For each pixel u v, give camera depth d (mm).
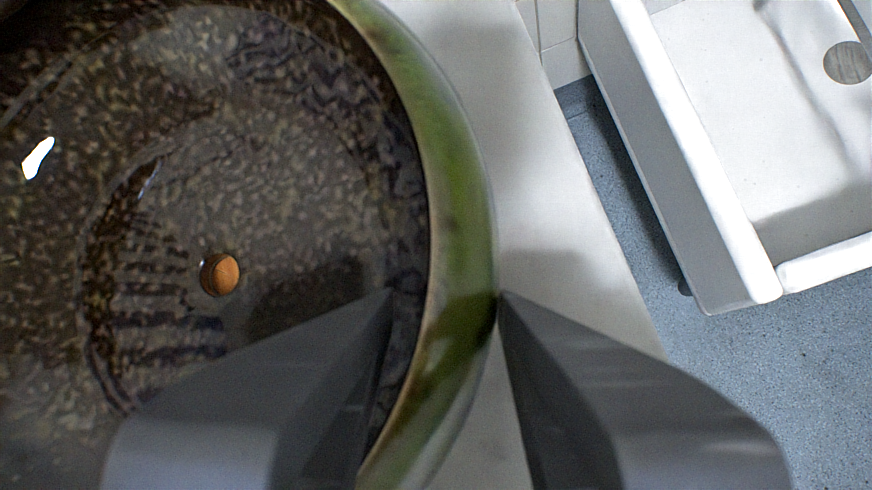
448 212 129
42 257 202
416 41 148
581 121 1111
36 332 197
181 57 198
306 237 187
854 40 778
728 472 68
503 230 192
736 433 72
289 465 76
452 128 137
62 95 199
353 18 139
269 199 192
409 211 177
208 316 190
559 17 810
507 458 180
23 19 175
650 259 1045
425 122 133
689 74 815
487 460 181
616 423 75
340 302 182
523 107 198
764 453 69
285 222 190
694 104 807
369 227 183
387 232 180
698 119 600
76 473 182
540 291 187
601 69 801
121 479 69
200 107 201
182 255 195
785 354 976
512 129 197
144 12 190
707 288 703
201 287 192
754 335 990
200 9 190
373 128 183
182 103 202
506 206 193
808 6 797
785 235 756
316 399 86
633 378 88
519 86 199
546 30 831
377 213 182
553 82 998
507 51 202
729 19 816
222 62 197
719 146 791
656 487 68
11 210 200
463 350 130
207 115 201
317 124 191
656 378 88
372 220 183
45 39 187
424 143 131
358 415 117
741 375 984
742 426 73
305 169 191
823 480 936
